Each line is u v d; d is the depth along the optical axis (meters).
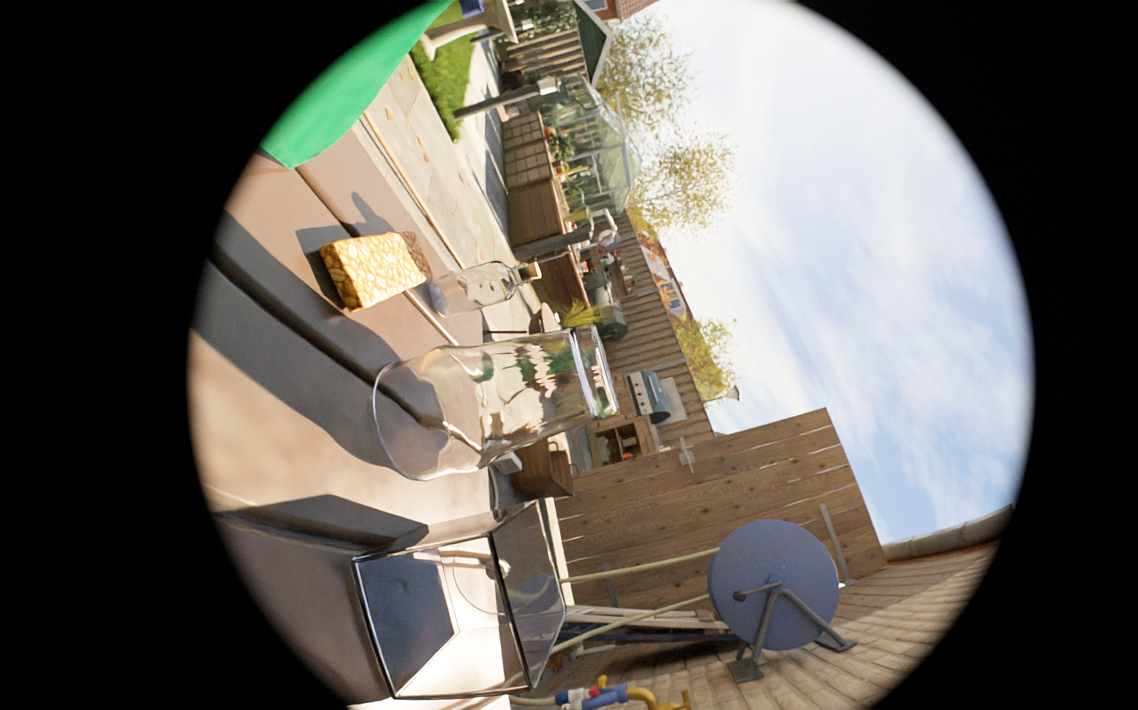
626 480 2.484
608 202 8.599
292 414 0.156
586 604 2.252
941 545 1.710
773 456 2.409
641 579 2.263
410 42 0.157
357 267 0.209
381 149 1.444
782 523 1.127
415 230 0.334
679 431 5.656
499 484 1.810
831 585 1.013
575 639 1.157
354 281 0.204
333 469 0.172
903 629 0.865
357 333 0.219
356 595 0.160
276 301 0.161
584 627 1.789
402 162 1.628
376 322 0.241
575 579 1.208
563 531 2.425
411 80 1.928
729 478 2.401
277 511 0.134
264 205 0.158
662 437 5.654
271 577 0.119
